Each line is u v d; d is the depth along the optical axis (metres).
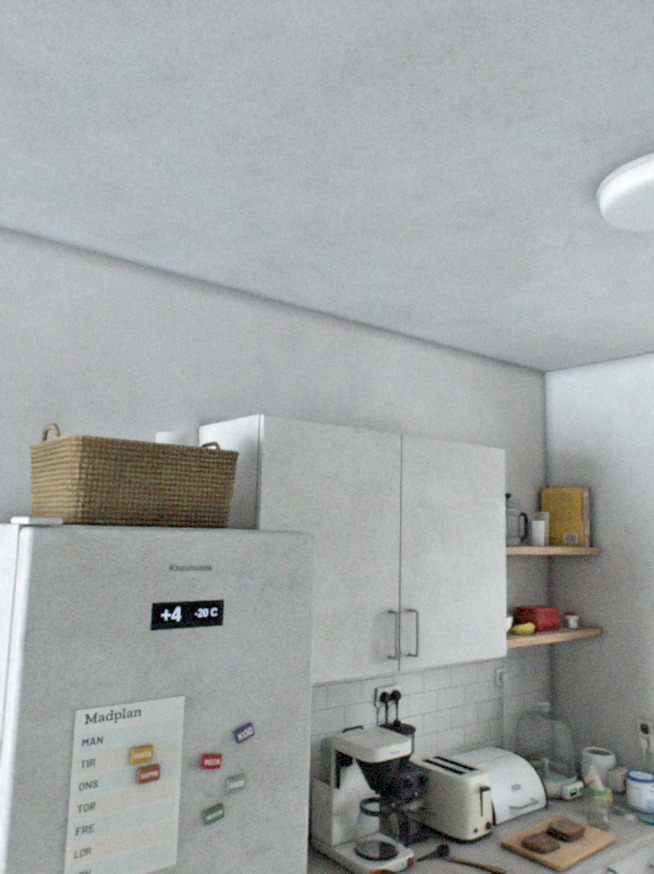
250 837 1.336
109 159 1.432
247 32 1.055
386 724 2.277
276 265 1.985
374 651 1.962
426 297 2.222
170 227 1.751
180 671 1.278
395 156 1.393
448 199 1.566
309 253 1.893
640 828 2.299
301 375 2.333
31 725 1.113
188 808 1.264
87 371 1.883
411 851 2.013
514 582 2.933
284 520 1.813
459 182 1.489
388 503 2.047
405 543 2.075
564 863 2.001
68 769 1.142
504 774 2.427
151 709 1.235
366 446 2.013
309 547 1.485
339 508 1.930
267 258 1.935
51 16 1.032
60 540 1.167
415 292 2.178
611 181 1.440
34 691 1.120
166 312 2.045
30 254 1.817
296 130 1.311
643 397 2.827
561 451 3.101
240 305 2.207
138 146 1.380
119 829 1.182
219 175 1.486
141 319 1.994
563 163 1.403
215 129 1.315
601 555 2.900
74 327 1.872
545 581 3.068
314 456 1.893
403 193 1.544
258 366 2.229
